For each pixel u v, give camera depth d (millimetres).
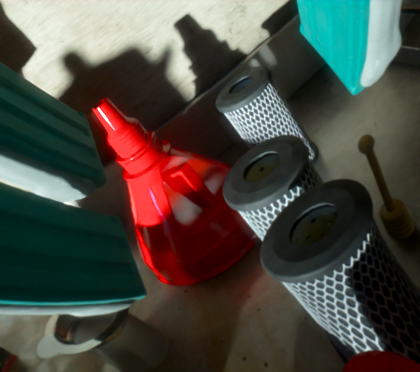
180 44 516
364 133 309
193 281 298
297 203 165
